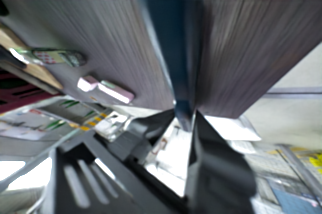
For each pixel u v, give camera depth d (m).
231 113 0.145
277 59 0.071
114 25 0.093
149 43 0.096
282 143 1.005
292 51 0.064
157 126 0.065
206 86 0.117
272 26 0.058
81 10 0.092
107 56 0.135
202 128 0.059
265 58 0.073
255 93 0.101
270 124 0.815
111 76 0.179
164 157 1.274
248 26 0.062
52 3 0.096
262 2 0.052
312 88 0.474
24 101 0.406
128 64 0.134
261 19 0.057
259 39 0.065
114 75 0.172
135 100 0.239
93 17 0.093
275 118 0.735
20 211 3.214
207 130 0.057
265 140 1.078
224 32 0.068
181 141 1.443
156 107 0.229
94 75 0.201
